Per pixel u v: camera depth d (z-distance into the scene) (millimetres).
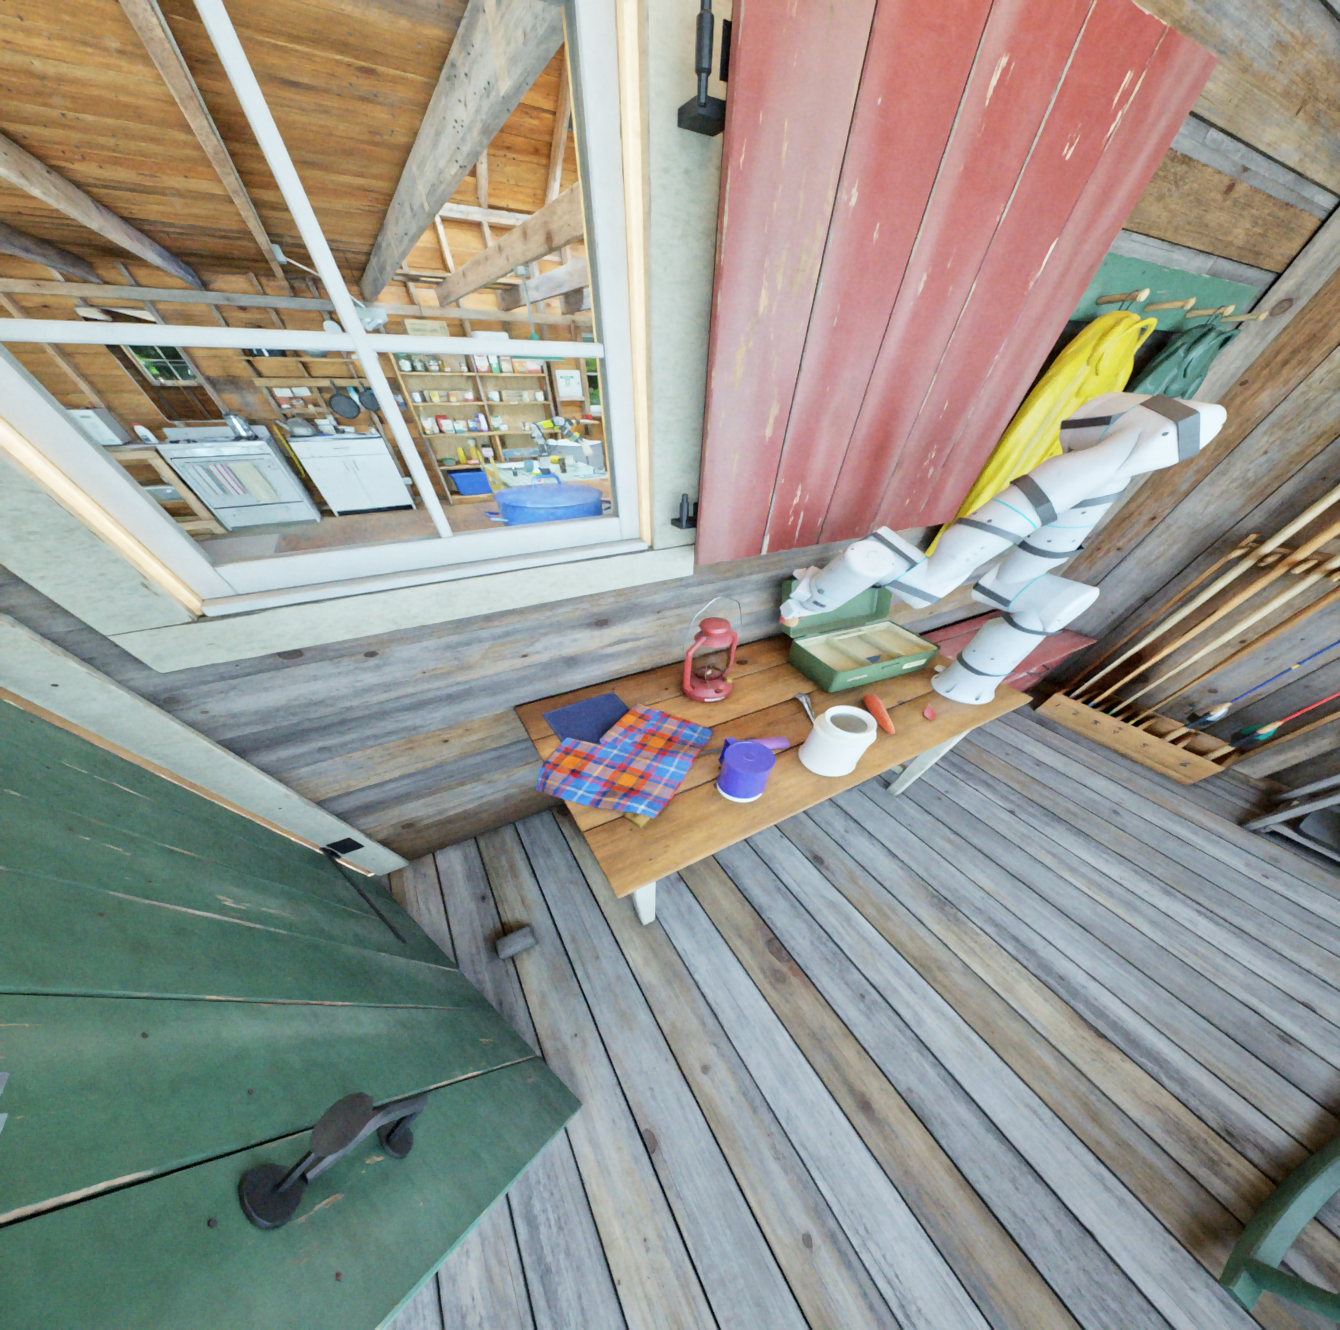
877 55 466
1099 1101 979
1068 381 986
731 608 1227
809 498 900
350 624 746
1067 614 880
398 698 939
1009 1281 783
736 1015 1100
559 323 4573
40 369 3458
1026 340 843
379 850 1279
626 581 953
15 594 548
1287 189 1021
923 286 674
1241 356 1345
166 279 3417
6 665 577
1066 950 1237
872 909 1324
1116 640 1959
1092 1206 855
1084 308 975
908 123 519
